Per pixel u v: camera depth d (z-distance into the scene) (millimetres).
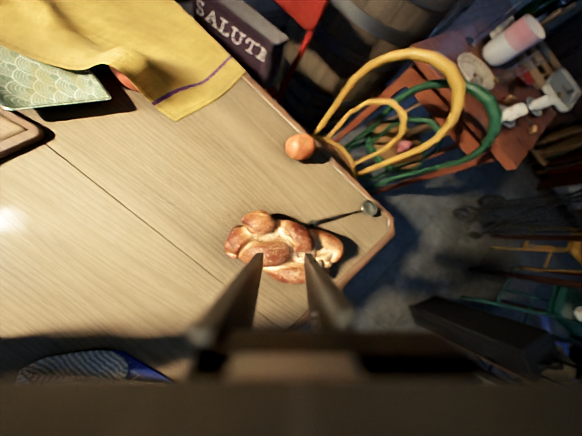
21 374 193
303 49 617
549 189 2242
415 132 887
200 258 288
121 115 290
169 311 263
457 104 469
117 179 273
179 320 265
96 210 258
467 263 1607
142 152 290
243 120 356
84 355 224
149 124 301
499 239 1825
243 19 513
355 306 1186
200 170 313
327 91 953
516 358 820
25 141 240
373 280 1266
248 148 348
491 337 902
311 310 78
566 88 992
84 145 268
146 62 266
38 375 197
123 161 280
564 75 1021
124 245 261
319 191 381
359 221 399
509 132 701
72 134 266
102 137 277
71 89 270
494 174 2021
